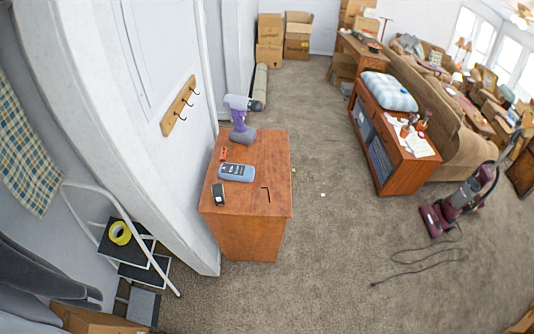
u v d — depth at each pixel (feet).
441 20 9.215
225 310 3.417
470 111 6.920
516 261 2.972
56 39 0.530
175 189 2.113
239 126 2.924
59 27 0.505
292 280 3.899
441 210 4.529
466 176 5.132
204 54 2.559
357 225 4.761
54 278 0.840
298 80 9.821
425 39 10.625
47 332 0.561
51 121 2.051
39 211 1.214
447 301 3.024
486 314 2.314
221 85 6.507
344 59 9.535
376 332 2.931
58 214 2.176
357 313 3.309
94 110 0.870
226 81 6.397
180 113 2.061
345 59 9.529
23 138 1.042
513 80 7.688
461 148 3.757
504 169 5.968
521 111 5.633
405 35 9.729
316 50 12.559
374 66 6.658
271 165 2.810
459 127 3.727
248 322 3.266
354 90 7.498
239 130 2.969
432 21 9.496
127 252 2.696
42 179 1.309
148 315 3.101
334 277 3.906
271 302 3.587
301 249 4.390
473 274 3.288
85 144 1.046
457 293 3.078
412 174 4.455
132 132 1.241
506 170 5.620
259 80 8.669
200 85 2.742
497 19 7.073
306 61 11.684
